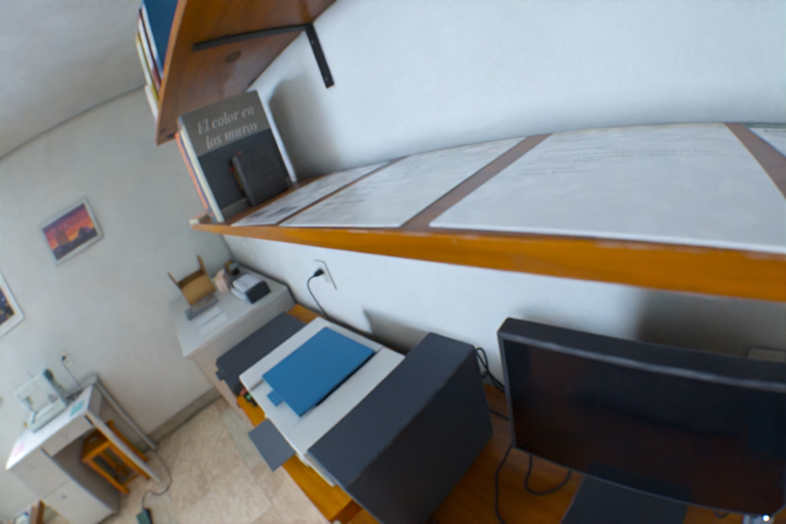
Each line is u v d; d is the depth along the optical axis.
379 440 0.377
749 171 0.108
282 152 0.906
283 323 1.263
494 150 0.364
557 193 0.181
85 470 1.135
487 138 0.447
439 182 0.303
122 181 1.620
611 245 0.118
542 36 0.311
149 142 1.719
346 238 0.274
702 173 0.131
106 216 1.563
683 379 0.197
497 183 0.238
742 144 0.139
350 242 0.273
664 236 0.102
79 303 1.440
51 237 1.290
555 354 0.306
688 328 0.328
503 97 0.395
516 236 0.156
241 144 0.708
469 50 0.389
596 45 0.272
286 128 0.824
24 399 0.950
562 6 0.272
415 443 0.405
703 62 0.190
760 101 0.156
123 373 1.638
